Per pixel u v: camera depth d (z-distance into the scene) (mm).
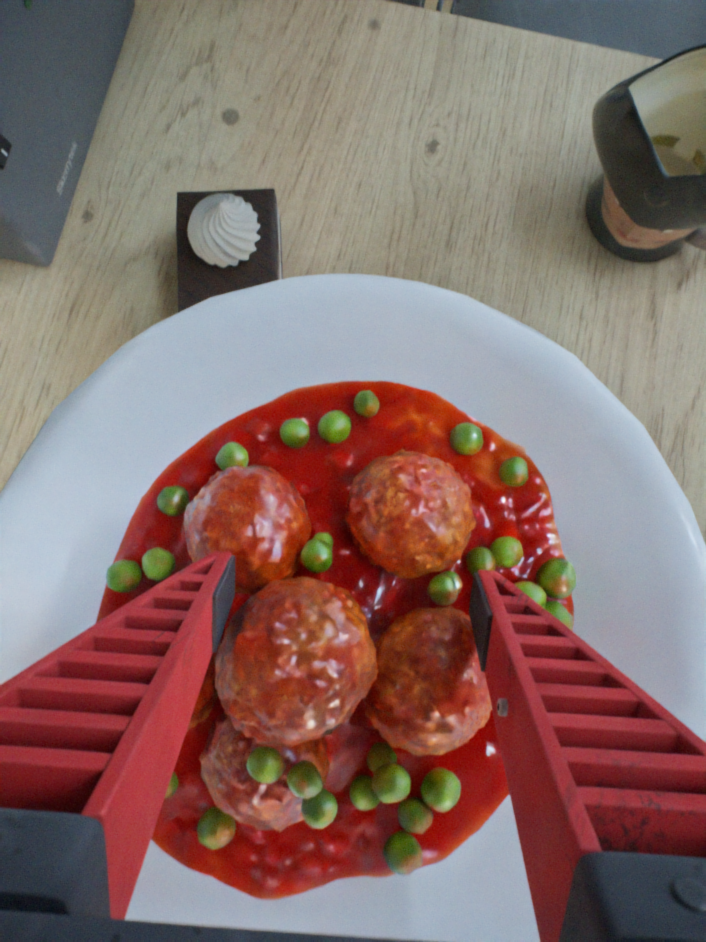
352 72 438
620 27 1376
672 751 124
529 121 435
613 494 201
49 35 356
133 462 219
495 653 157
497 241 422
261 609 171
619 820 106
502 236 422
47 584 213
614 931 85
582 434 203
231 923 195
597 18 1378
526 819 123
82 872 90
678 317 416
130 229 420
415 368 215
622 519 200
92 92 411
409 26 444
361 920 195
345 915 196
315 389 220
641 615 197
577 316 415
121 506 220
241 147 429
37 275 415
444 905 194
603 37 1372
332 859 200
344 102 435
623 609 200
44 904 85
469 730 183
